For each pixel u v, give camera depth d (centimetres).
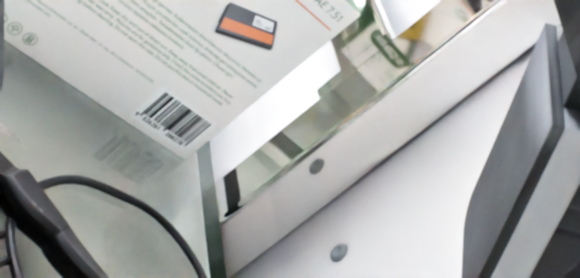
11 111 37.3
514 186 13.1
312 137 43.5
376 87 42.4
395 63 42.4
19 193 30.5
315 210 45.2
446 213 39.6
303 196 44.6
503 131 14.6
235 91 42.0
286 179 43.9
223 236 45.3
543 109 12.6
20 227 30.8
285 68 41.7
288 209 44.9
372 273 40.6
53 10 37.5
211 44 40.1
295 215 45.1
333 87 44.8
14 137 33.2
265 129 52.7
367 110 42.3
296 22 40.3
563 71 12.7
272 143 45.5
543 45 13.4
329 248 43.4
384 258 40.6
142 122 42.0
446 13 42.0
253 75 41.6
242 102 42.4
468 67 41.6
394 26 49.9
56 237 30.9
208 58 40.5
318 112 44.3
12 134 33.2
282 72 41.8
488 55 41.4
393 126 42.9
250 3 39.2
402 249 40.1
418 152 43.0
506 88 41.4
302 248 44.7
